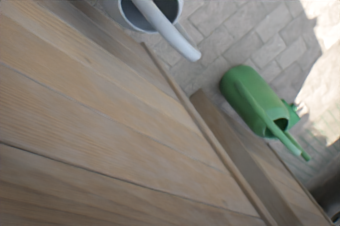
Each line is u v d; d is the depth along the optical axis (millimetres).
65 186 425
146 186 607
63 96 588
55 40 732
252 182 1549
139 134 744
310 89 2464
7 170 365
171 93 1263
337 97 2790
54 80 602
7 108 441
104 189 489
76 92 640
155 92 1094
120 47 1134
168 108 1084
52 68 628
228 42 1728
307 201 2173
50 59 648
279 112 1742
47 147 452
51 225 359
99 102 693
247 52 1850
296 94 2401
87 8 1139
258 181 1542
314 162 3457
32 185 380
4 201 332
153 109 951
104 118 659
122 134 673
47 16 791
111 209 468
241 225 848
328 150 3454
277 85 2202
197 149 1020
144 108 895
